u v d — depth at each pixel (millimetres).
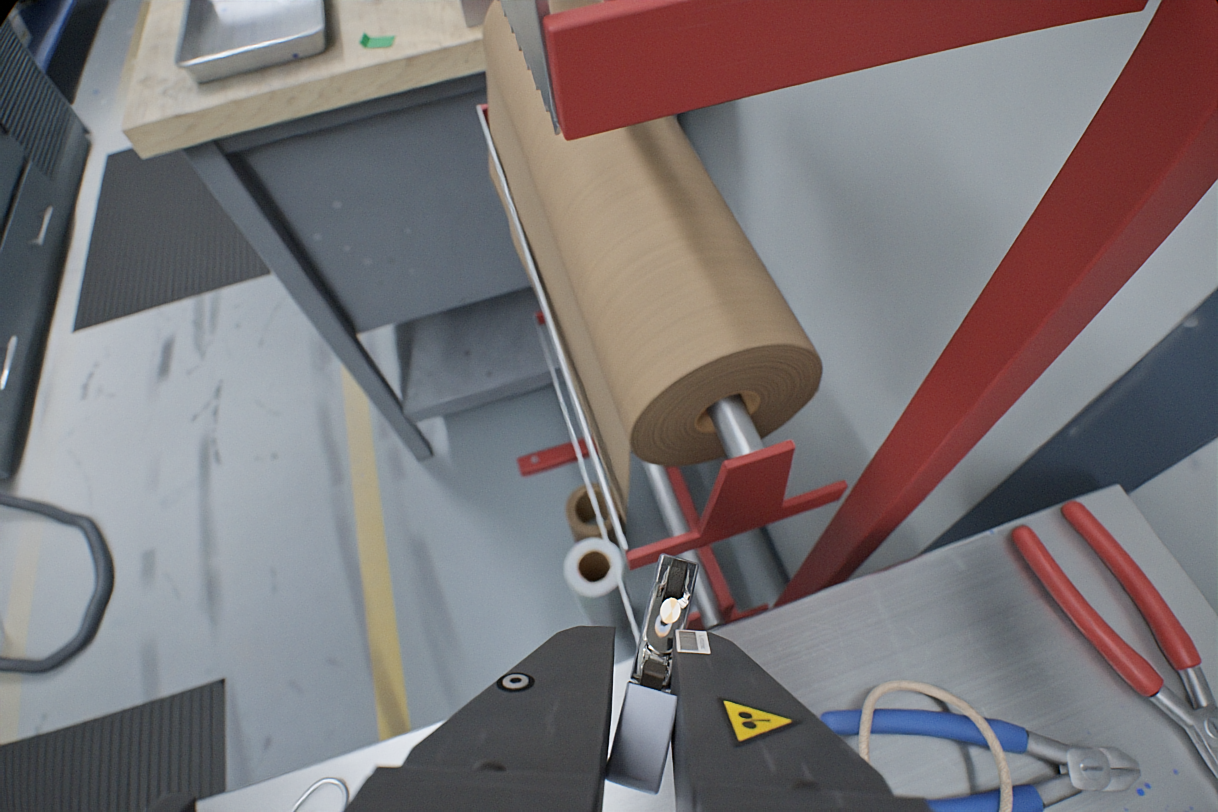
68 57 2580
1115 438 398
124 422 1555
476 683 1189
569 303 452
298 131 749
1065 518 367
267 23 740
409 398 1294
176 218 1937
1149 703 316
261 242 849
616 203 377
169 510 1419
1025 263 218
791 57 135
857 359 706
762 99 738
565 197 411
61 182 1958
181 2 792
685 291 333
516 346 1345
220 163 743
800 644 344
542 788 88
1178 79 150
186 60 673
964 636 340
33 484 1478
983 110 427
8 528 1420
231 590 1312
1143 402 371
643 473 1394
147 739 1160
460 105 818
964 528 593
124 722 1181
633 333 342
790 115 686
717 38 126
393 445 1471
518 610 1256
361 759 327
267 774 1127
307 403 1549
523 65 482
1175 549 380
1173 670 323
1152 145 162
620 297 355
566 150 419
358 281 1008
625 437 375
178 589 1320
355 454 1464
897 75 500
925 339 572
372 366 1148
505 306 1405
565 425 1470
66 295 1808
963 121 448
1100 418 405
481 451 1448
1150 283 347
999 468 523
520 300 1412
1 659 1210
